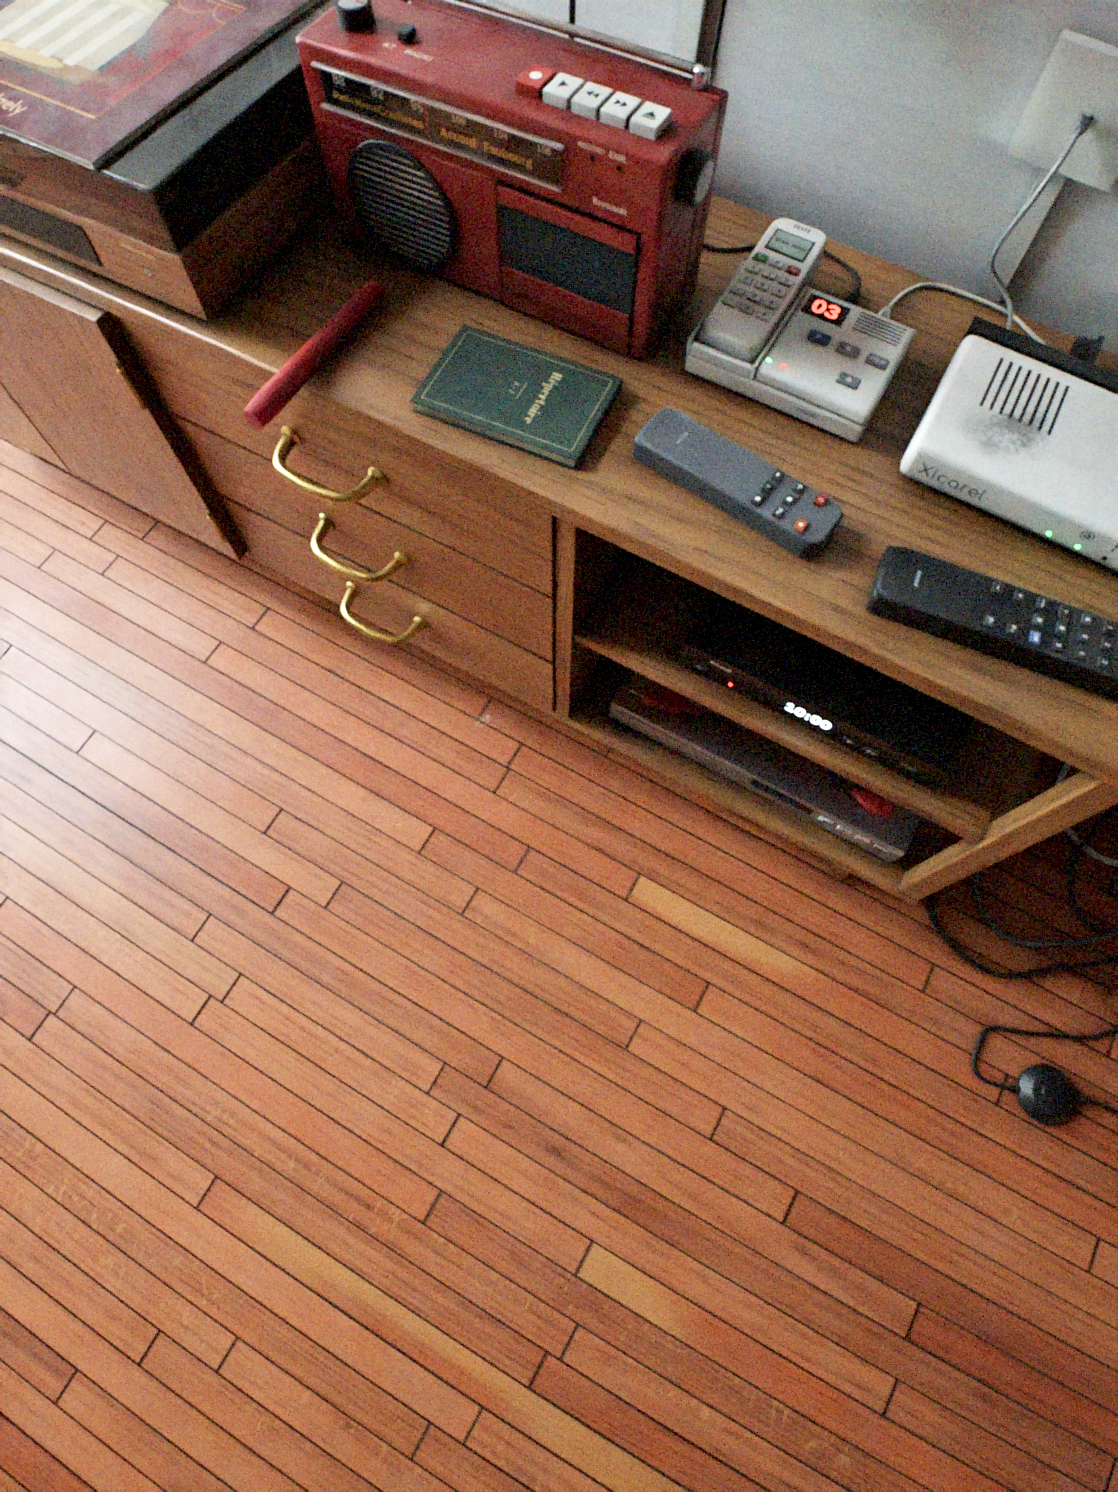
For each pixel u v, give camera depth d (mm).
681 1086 964
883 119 631
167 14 627
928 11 556
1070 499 558
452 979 1008
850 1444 830
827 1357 861
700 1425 837
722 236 713
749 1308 878
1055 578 583
